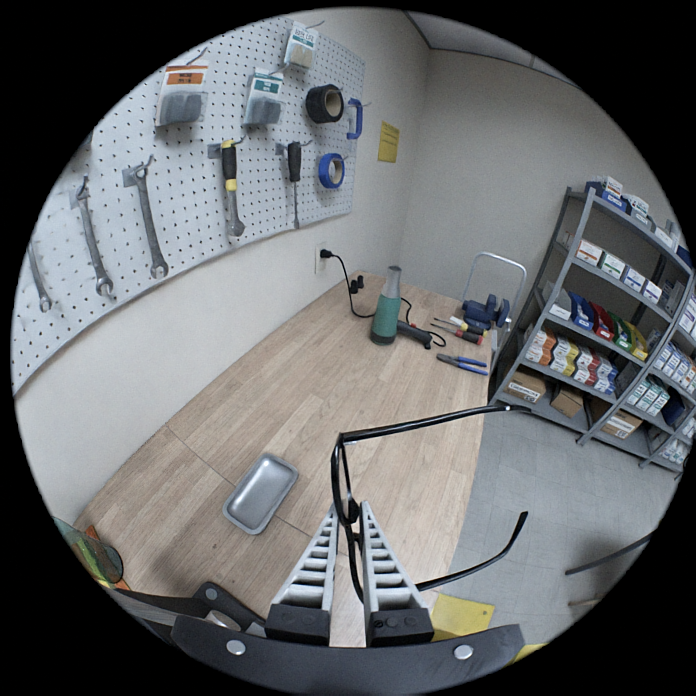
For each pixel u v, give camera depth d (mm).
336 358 742
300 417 576
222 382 628
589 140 774
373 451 527
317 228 830
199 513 372
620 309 1246
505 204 1342
